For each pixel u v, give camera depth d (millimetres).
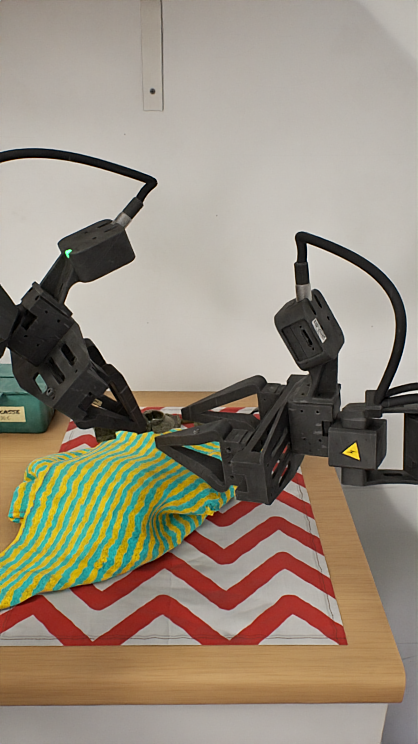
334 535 657
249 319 906
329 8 744
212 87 777
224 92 780
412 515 1058
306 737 560
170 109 787
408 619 1157
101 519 619
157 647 526
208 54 762
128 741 558
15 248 856
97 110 786
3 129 793
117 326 906
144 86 771
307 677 506
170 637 534
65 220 842
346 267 876
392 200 839
